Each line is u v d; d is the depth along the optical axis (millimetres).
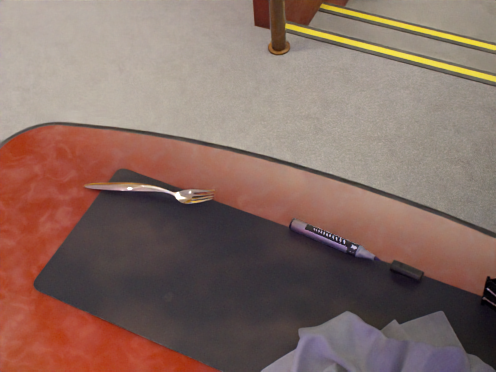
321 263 1209
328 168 2334
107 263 1248
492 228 2160
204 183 1324
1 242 1295
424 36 2847
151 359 1148
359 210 1262
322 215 1264
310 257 1217
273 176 1319
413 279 1172
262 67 2600
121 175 1348
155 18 2792
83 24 2811
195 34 2724
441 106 2429
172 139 1387
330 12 2967
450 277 1177
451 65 2519
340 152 2364
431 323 1133
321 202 1279
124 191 1327
